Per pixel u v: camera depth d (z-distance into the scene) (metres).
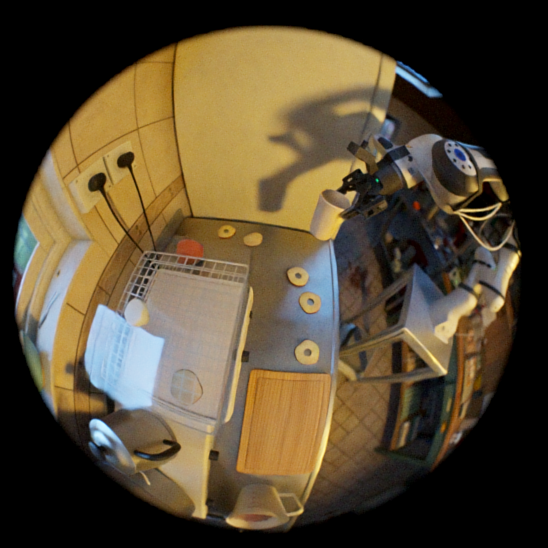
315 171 0.430
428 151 0.122
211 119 0.298
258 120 0.306
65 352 0.112
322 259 0.550
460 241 1.743
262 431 0.265
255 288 0.475
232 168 0.457
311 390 0.326
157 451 0.117
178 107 0.236
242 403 0.314
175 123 0.313
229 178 0.492
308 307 0.451
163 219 0.489
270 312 0.442
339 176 0.425
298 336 0.413
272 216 0.621
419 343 0.376
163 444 0.143
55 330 0.091
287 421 0.282
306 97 0.221
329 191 0.339
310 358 0.378
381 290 1.590
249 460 0.213
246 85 0.199
